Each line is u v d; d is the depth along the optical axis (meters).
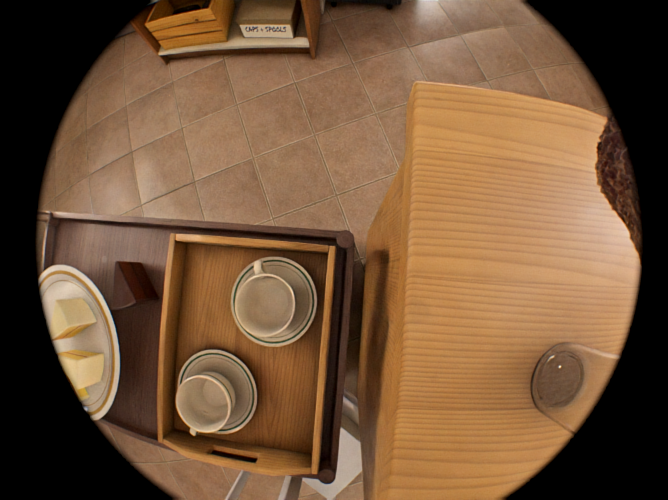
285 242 0.397
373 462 0.403
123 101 1.279
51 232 0.473
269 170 1.198
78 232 0.478
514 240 0.219
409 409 0.207
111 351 0.384
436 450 0.202
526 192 0.223
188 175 1.211
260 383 0.426
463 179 0.227
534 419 0.201
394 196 0.433
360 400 0.773
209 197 1.195
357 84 1.230
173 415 0.422
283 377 0.426
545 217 0.220
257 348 0.433
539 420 0.201
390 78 1.228
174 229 0.469
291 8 1.059
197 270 0.451
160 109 1.260
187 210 1.192
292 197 1.180
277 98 1.237
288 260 0.428
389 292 0.412
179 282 0.440
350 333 1.107
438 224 0.223
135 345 0.449
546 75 1.207
